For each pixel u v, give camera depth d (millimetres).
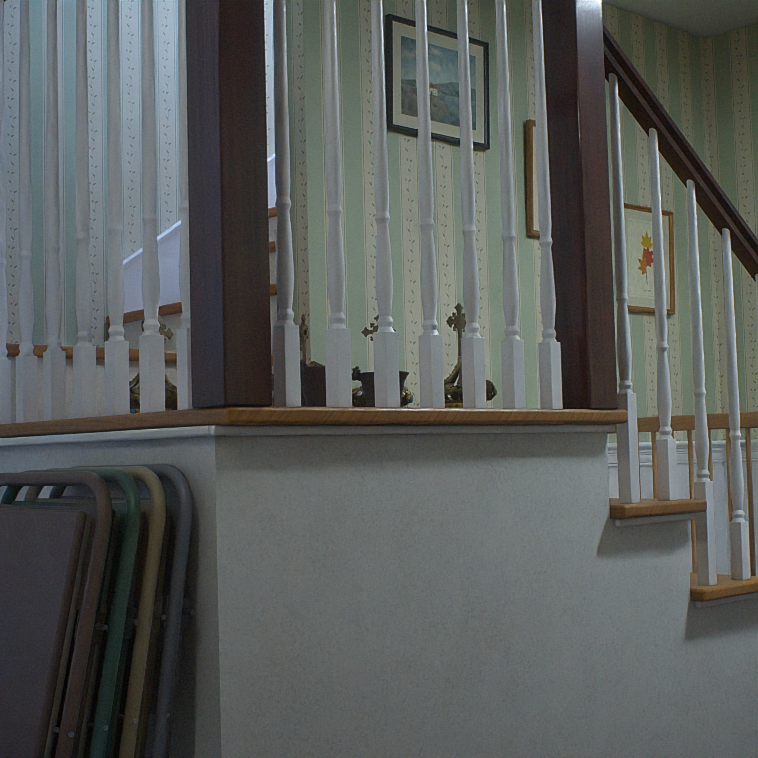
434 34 3577
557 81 2518
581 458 2469
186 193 2020
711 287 4489
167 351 3052
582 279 2462
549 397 2417
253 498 1931
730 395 2858
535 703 2335
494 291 3713
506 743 2276
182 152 2024
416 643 2142
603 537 2500
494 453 2302
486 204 3713
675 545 2663
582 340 2459
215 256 1890
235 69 1915
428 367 2204
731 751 2760
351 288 3336
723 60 4502
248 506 1924
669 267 4291
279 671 1944
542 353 2432
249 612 1913
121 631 1797
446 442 2220
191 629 1927
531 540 2355
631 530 2563
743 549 2828
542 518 2380
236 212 1900
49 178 2359
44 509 1988
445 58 3604
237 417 1878
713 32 4489
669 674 2622
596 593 2475
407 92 3498
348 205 3347
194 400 1924
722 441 4430
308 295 3239
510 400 2348
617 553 2528
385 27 3480
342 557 2043
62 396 2339
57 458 2251
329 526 2029
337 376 2054
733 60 4472
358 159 3381
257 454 1942
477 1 3743
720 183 4503
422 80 2240
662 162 4333
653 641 2591
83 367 2246
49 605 1825
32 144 3814
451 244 3602
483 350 2291
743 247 2910
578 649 2428
